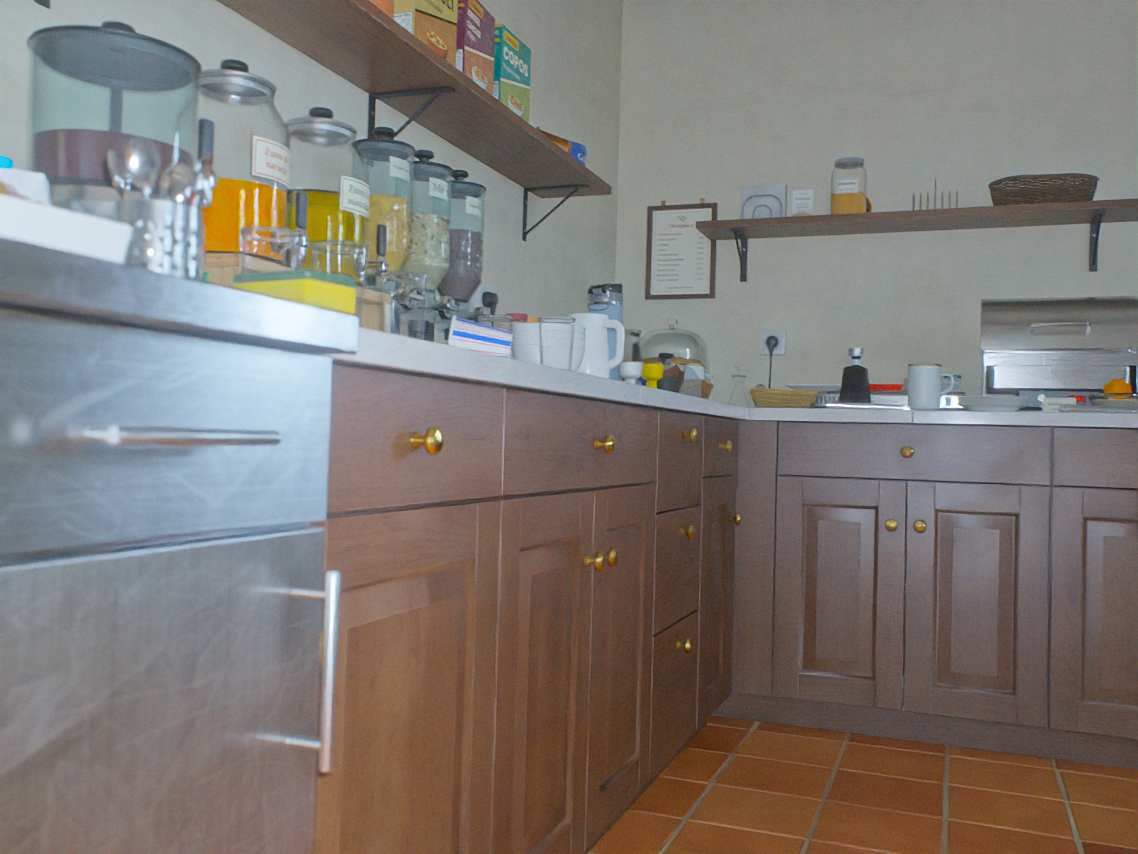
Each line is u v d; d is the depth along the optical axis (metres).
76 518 0.693
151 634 0.759
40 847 0.673
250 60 1.839
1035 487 2.750
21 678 0.656
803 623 2.954
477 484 1.381
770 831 2.188
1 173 1.012
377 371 1.139
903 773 2.609
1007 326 2.965
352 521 1.098
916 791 2.475
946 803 2.408
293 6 1.757
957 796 2.451
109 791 0.725
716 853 2.062
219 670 0.829
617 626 1.968
